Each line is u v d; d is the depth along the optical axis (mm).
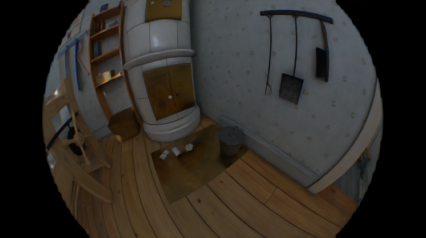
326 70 168
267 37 342
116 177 456
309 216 173
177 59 605
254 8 273
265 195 429
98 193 185
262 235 209
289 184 443
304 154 390
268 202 384
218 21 500
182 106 776
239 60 557
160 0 243
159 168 618
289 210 288
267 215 313
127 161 620
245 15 342
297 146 427
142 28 342
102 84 584
